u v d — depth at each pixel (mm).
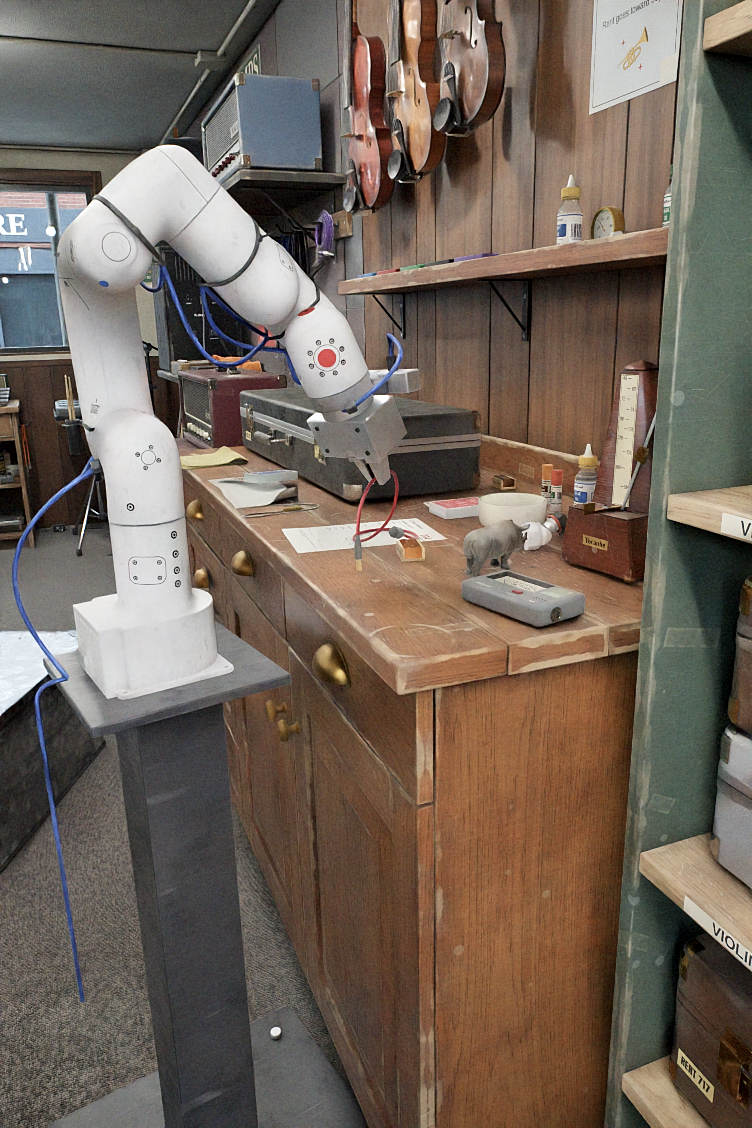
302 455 1616
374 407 945
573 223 1215
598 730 877
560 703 848
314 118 2244
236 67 3215
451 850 844
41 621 3488
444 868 847
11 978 1561
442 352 1869
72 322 902
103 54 3099
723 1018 783
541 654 803
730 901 741
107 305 895
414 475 1431
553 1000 958
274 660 1342
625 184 1238
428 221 1852
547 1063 983
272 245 851
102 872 1862
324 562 1074
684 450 706
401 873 887
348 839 1070
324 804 1162
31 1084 1339
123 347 923
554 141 1384
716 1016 792
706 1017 806
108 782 2233
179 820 938
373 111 1862
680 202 651
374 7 1976
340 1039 1246
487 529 988
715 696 797
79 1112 1275
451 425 1434
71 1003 1499
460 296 1757
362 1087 1158
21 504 5043
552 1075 992
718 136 640
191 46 3036
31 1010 1485
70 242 774
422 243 1894
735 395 711
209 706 926
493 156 1567
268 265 840
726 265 674
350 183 2012
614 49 1219
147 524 852
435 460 1439
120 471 833
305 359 898
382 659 782
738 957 700
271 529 1255
